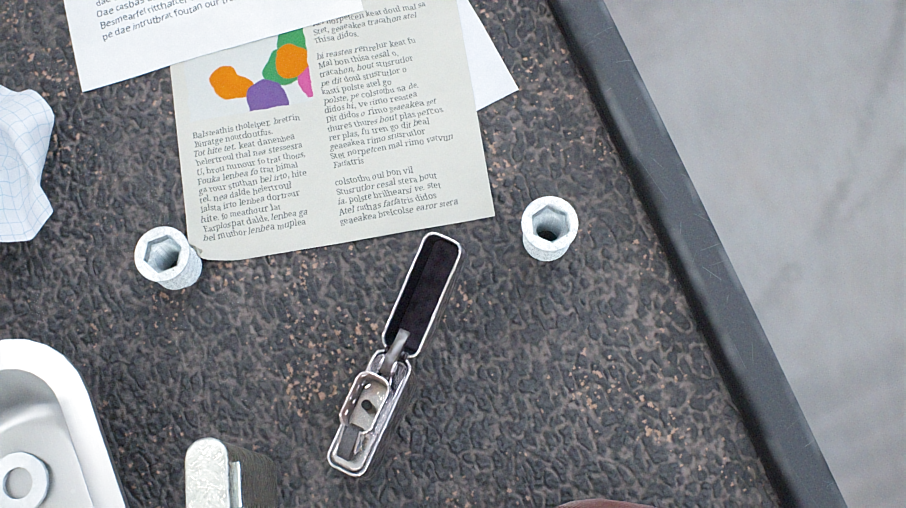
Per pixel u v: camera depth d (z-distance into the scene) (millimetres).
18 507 346
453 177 374
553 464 350
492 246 368
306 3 390
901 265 1295
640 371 357
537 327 361
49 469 352
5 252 373
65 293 369
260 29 388
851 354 1272
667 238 361
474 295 365
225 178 375
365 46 385
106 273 370
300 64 385
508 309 363
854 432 1250
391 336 339
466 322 362
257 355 362
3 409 352
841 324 1281
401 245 369
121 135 382
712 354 358
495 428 354
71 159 380
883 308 1284
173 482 352
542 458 351
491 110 380
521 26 387
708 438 351
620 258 366
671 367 357
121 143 381
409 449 353
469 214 370
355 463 316
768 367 345
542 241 342
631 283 364
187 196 375
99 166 379
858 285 1291
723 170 1330
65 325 366
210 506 281
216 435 356
